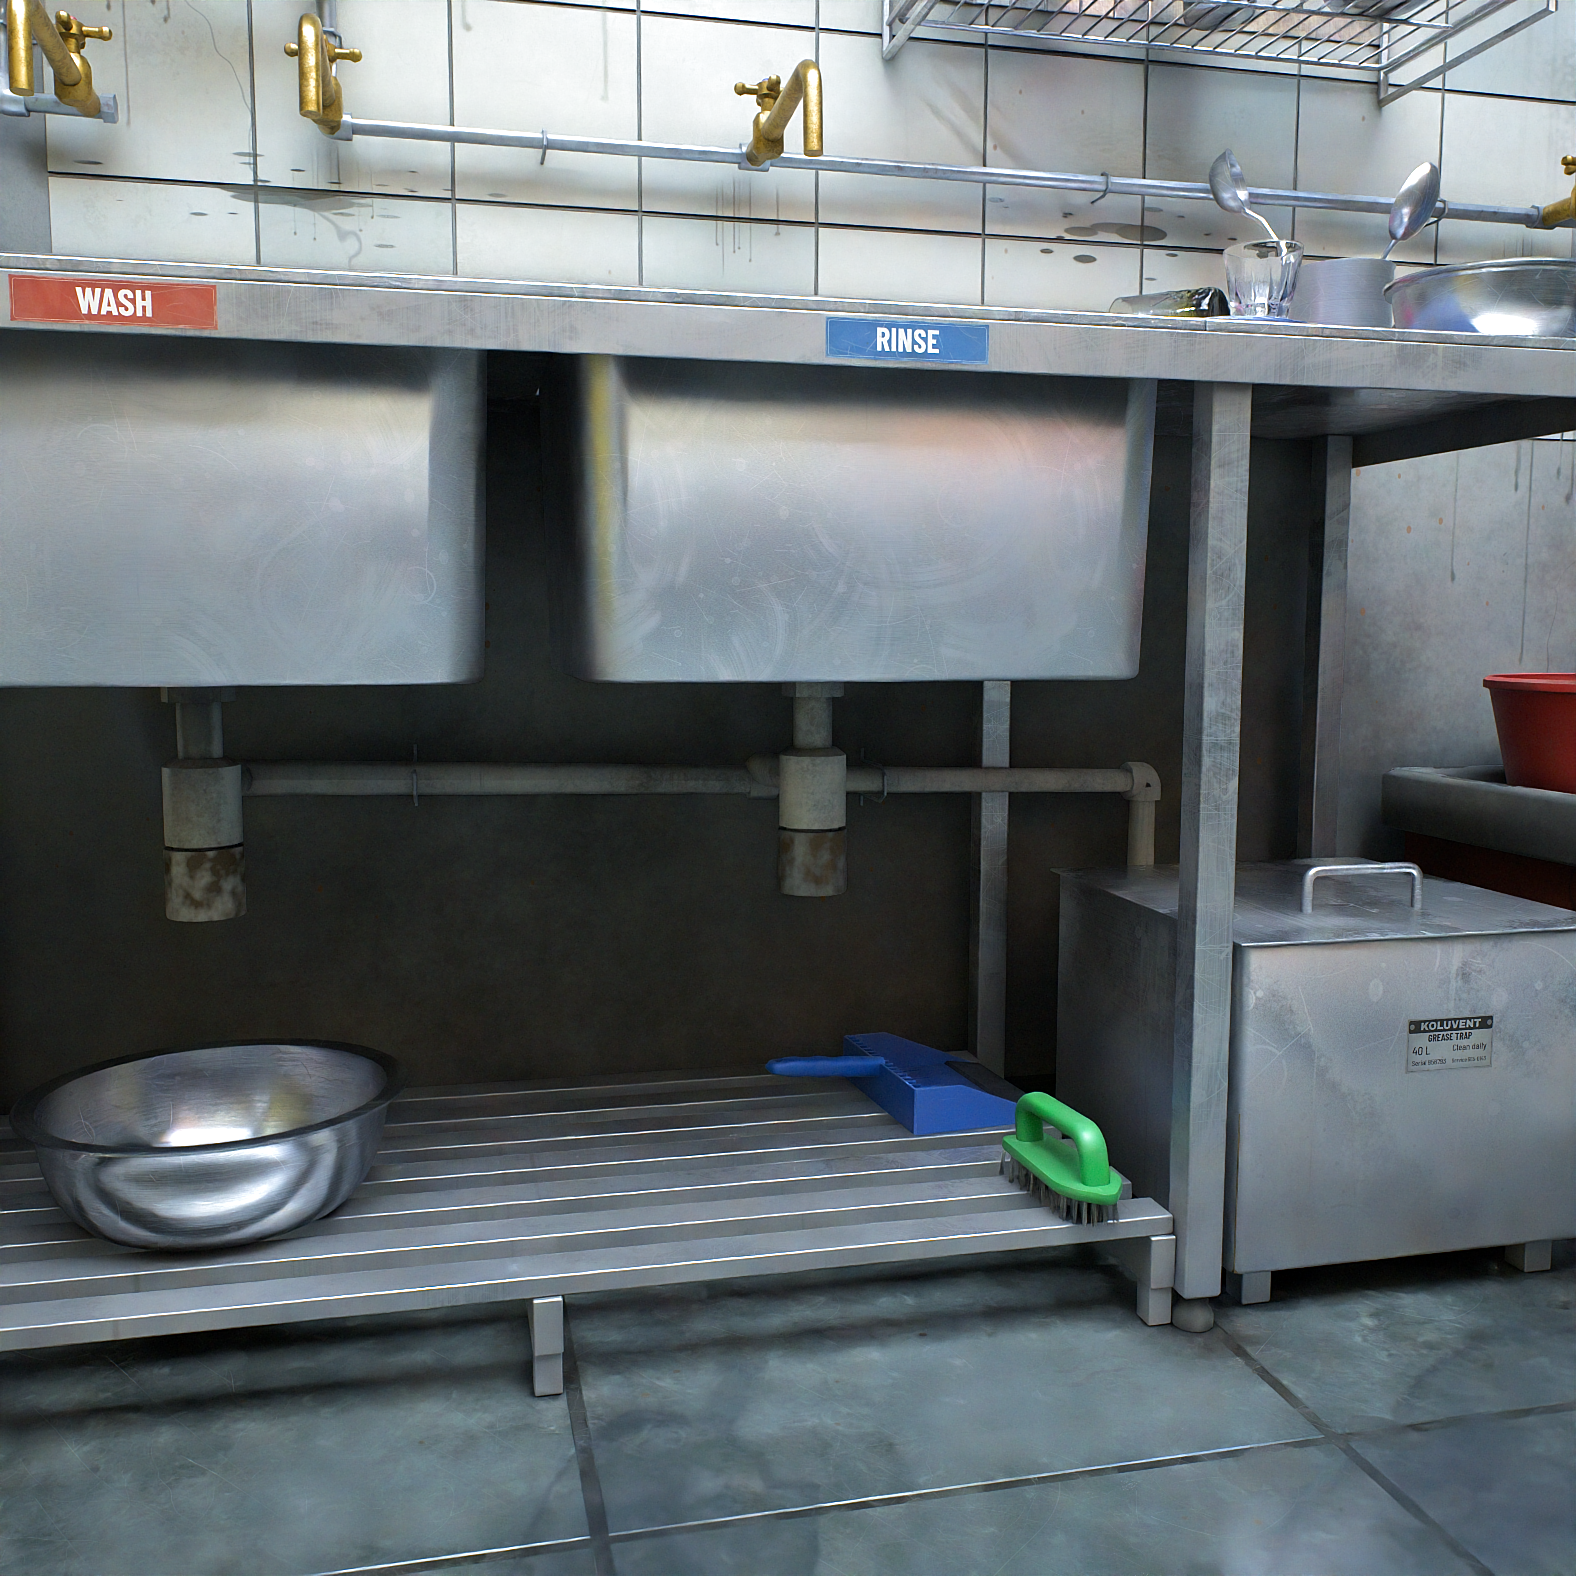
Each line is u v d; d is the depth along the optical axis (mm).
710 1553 989
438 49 1587
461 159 1604
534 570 1669
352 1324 1312
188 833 1290
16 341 1030
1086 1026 1603
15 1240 1245
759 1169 1411
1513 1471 1087
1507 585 1962
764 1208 1317
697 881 1750
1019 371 1152
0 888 1576
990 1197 1350
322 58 1358
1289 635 1896
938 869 1819
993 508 1210
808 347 1111
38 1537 1005
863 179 1706
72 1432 1135
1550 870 1655
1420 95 1857
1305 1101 1314
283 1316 1134
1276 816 1918
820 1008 1802
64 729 1574
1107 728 1851
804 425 1165
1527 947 1351
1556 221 1850
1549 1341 1285
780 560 1175
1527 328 1330
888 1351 1265
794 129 1682
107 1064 1371
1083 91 1756
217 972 1636
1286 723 1908
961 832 1820
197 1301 1133
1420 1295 1373
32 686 1065
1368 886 1561
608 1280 1191
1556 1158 1383
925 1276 1411
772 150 1561
